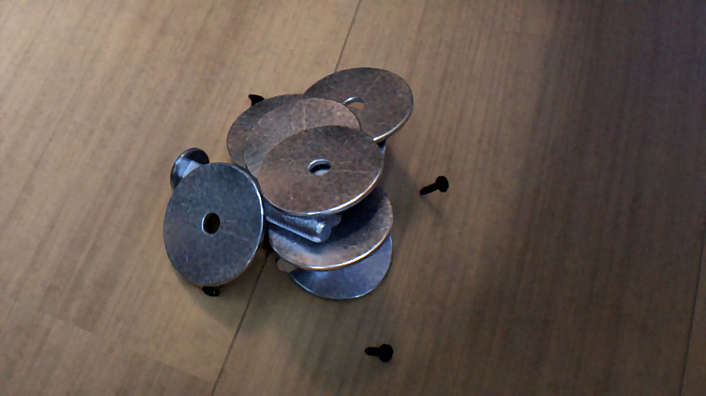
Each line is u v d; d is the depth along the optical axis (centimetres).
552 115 53.1
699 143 52.7
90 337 45.3
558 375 45.4
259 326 46.1
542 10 56.8
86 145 50.5
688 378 45.5
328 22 55.3
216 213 46.5
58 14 54.4
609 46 55.8
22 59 52.8
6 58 52.8
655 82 54.7
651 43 56.1
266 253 48.1
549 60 55.0
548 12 56.8
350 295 46.9
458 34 55.5
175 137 51.1
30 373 44.3
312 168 46.3
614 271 48.4
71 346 45.1
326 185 44.6
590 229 49.6
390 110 47.9
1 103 51.4
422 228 49.2
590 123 53.0
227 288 47.0
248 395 44.3
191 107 52.0
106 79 52.6
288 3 55.8
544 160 51.6
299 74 53.5
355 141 46.1
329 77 50.8
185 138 51.1
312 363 45.3
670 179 51.4
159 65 53.2
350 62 54.1
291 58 54.0
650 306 47.5
